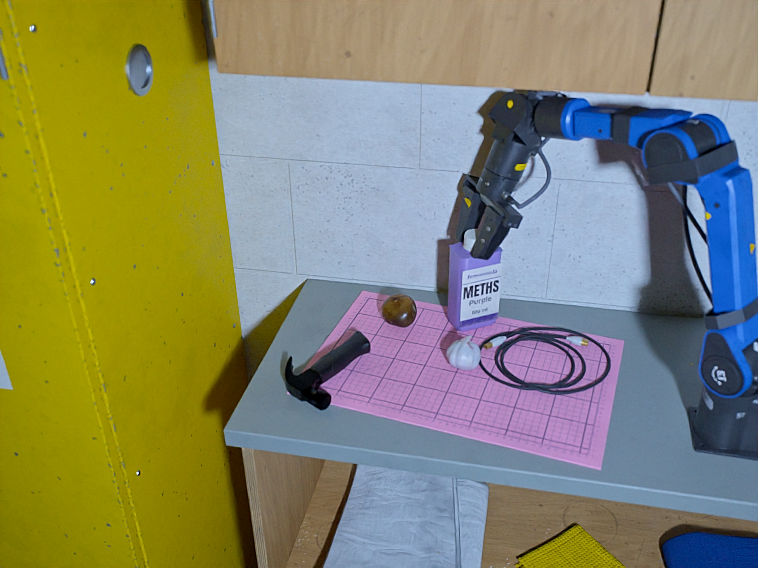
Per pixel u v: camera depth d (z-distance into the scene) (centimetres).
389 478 148.9
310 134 128.1
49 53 84.4
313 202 134.6
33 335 97.1
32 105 82.7
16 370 101.0
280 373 118.4
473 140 122.9
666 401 112.0
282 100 126.1
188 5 115.7
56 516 115.4
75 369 98.7
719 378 97.5
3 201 87.3
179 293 122.4
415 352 122.1
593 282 131.4
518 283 134.5
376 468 151.4
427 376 116.9
